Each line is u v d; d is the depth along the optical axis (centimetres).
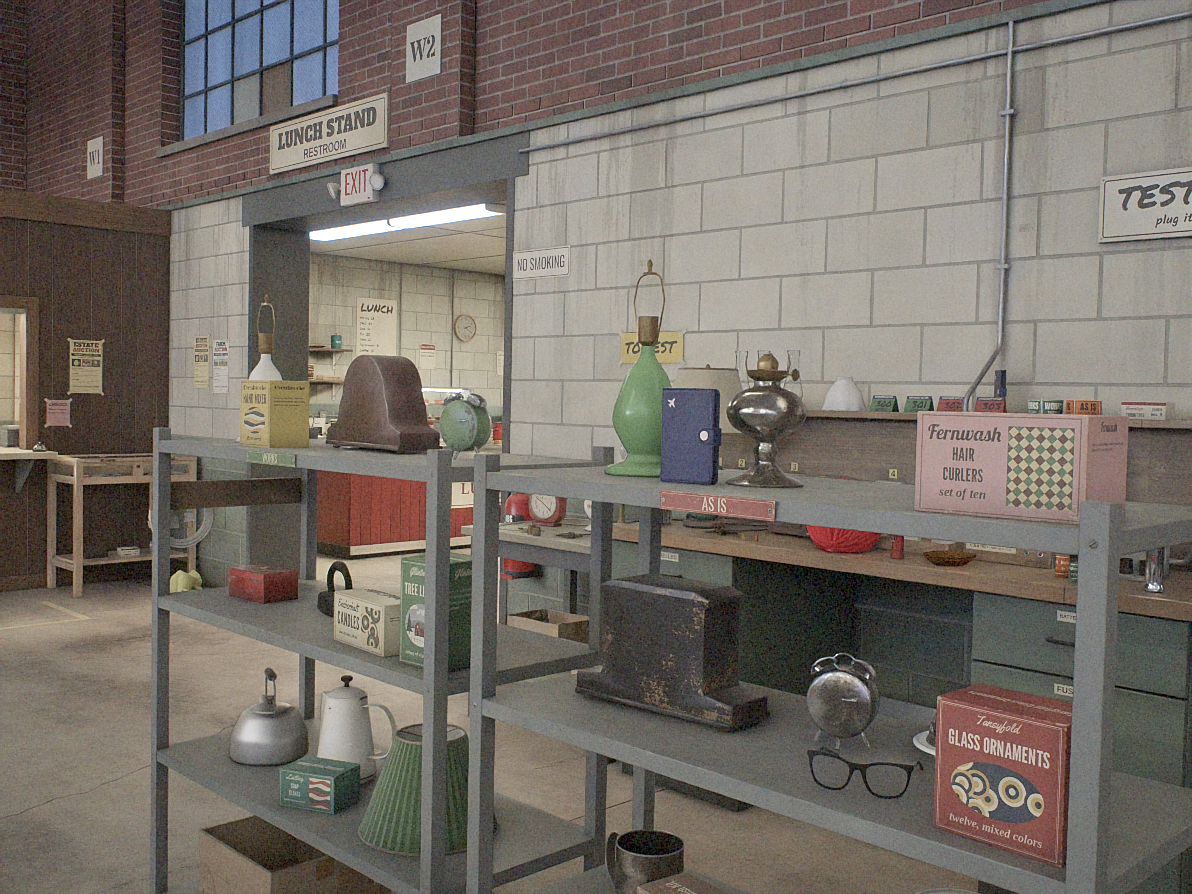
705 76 483.3
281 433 256.6
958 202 392.5
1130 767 282.8
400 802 225.6
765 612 383.0
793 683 396.1
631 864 187.9
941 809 138.2
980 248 386.8
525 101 564.0
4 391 1045.8
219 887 277.9
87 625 651.3
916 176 403.3
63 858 329.7
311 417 1177.6
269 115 733.3
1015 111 375.9
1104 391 358.4
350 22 672.0
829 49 439.7
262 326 742.2
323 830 233.9
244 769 270.4
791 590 392.9
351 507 925.5
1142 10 348.9
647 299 494.5
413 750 228.0
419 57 607.3
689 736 174.4
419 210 661.4
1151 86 347.4
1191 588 291.4
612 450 231.6
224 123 816.2
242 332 747.5
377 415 246.1
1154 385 348.0
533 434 547.6
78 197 964.6
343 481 929.9
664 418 178.8
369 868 218.0
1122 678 283.9
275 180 711.3
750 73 451.4
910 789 152.6
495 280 1339.7
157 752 283.3
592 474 191.9
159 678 283.1
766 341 450.1
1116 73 354.6
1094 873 121.2
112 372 795.8
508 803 251.8
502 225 955.2
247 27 791.2
